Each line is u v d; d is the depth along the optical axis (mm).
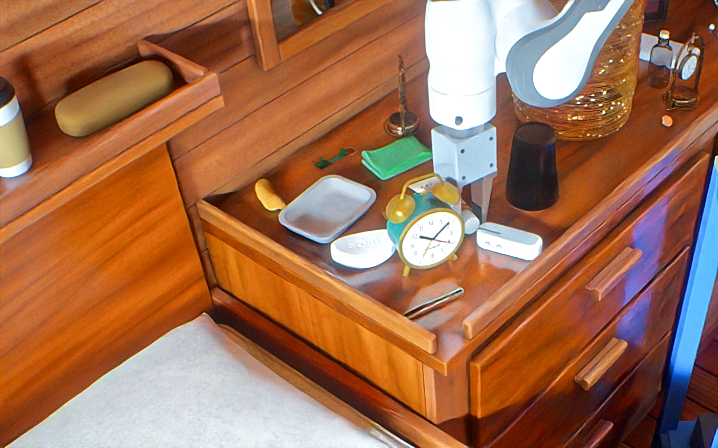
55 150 1060
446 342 1242
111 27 1120
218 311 1521
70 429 1204
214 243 1429
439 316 1272
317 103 1491
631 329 1750
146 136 1067
